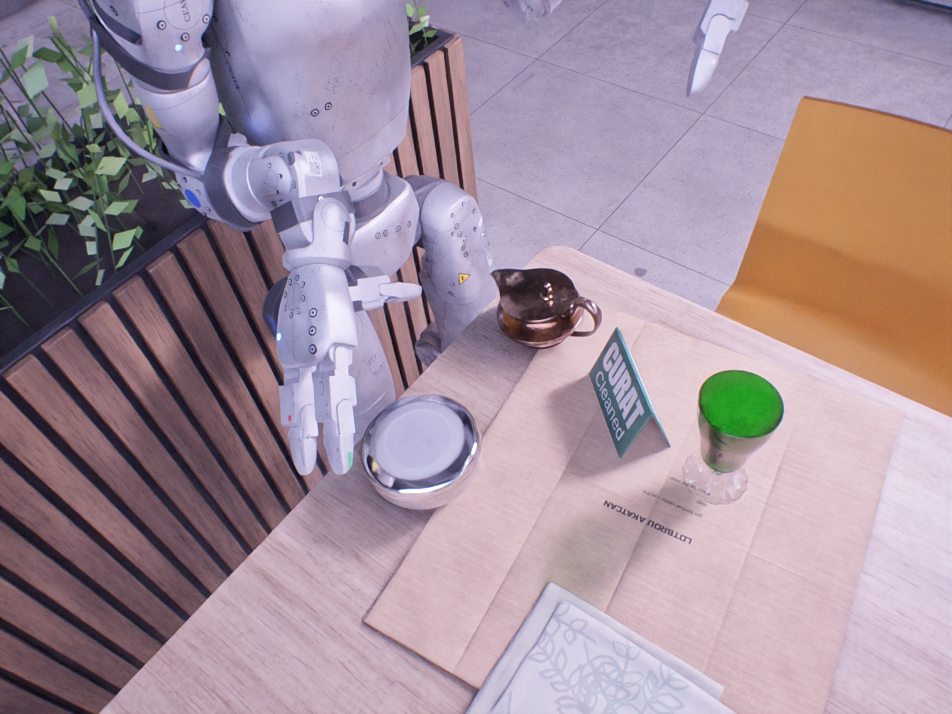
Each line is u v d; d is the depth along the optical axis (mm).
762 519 643
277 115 709
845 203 974
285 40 651
